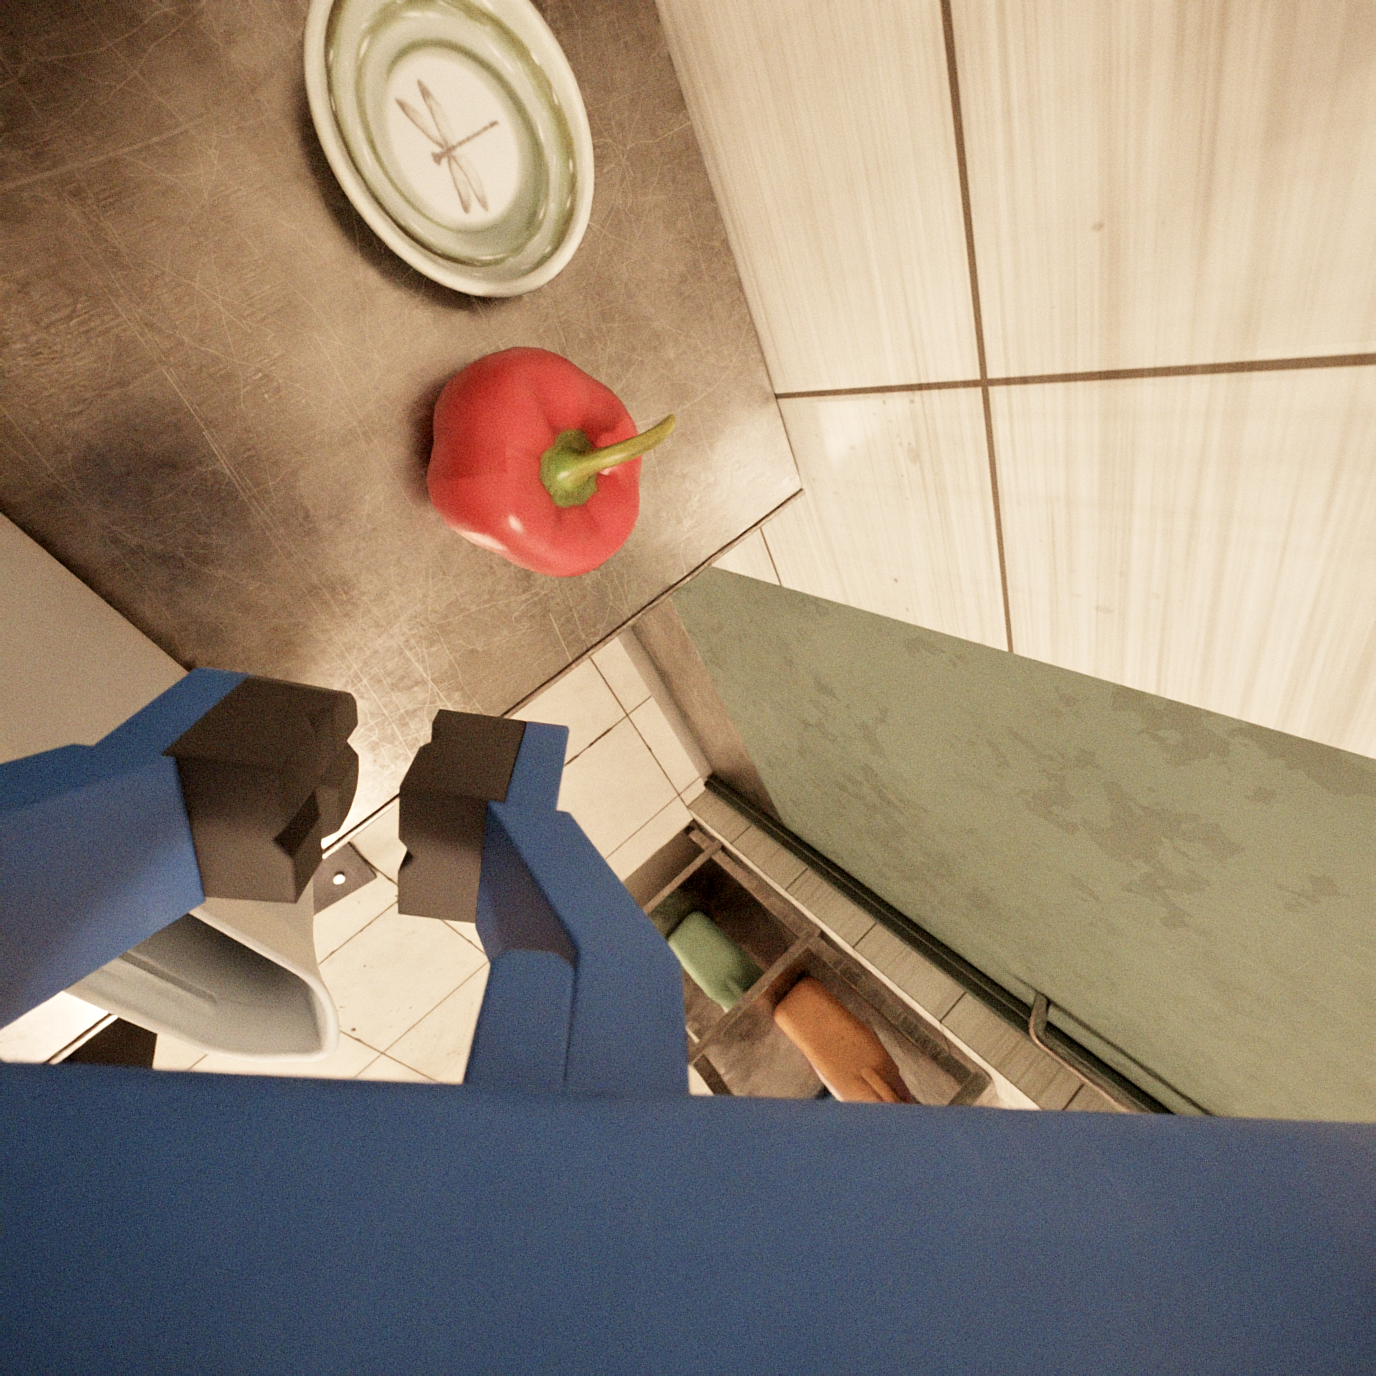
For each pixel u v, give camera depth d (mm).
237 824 57
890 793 866
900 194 237
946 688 606
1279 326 180
